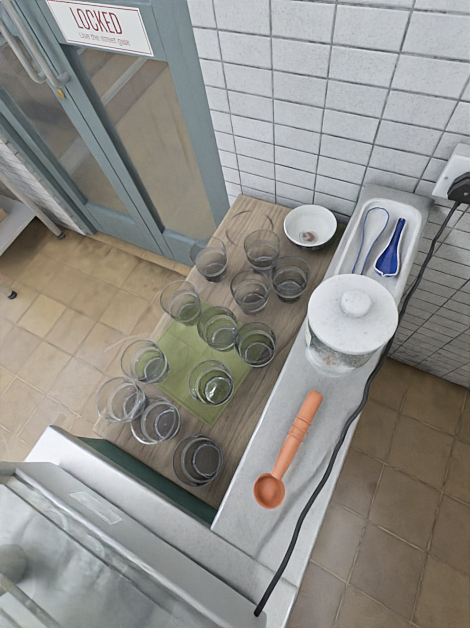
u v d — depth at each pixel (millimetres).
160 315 1586
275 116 643
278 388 505
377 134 579
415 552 1086
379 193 637
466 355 1072
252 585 408
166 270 1692
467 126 503
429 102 499
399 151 587
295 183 771
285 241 786
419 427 1239
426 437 1222
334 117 589
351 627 1028
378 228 589
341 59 505
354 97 544
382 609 1037
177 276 1668
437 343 1092
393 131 562
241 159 785
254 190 860
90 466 492
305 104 593
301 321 695
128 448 631
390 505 1148
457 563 1060
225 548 428
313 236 771
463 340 1006
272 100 617
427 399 1276
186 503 523
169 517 451
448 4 400
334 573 1090
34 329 1645
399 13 428
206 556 427
